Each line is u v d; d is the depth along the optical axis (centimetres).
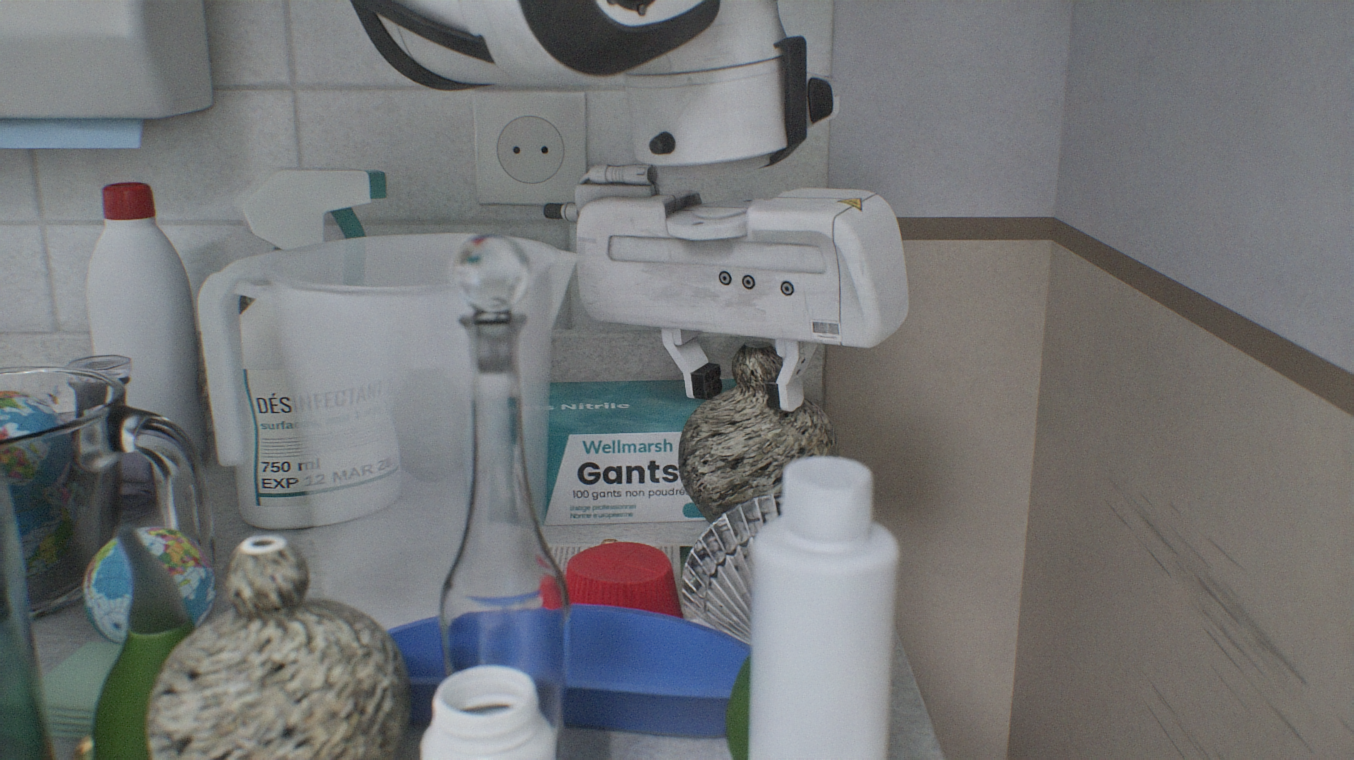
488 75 60.9
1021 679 105.2
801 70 63.9
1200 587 70.0
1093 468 87.4
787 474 42.3
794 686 42.3
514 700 46.5
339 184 78.0
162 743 43.6
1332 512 56.2
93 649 62.2
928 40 92.4
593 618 62.3
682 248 69.2
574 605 62.9
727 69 61.8
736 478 69.8
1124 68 81.5
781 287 66.0
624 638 62.0
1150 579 77.2
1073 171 91.6
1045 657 98.5
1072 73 91.8
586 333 96.9
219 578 73.4
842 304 64.1
